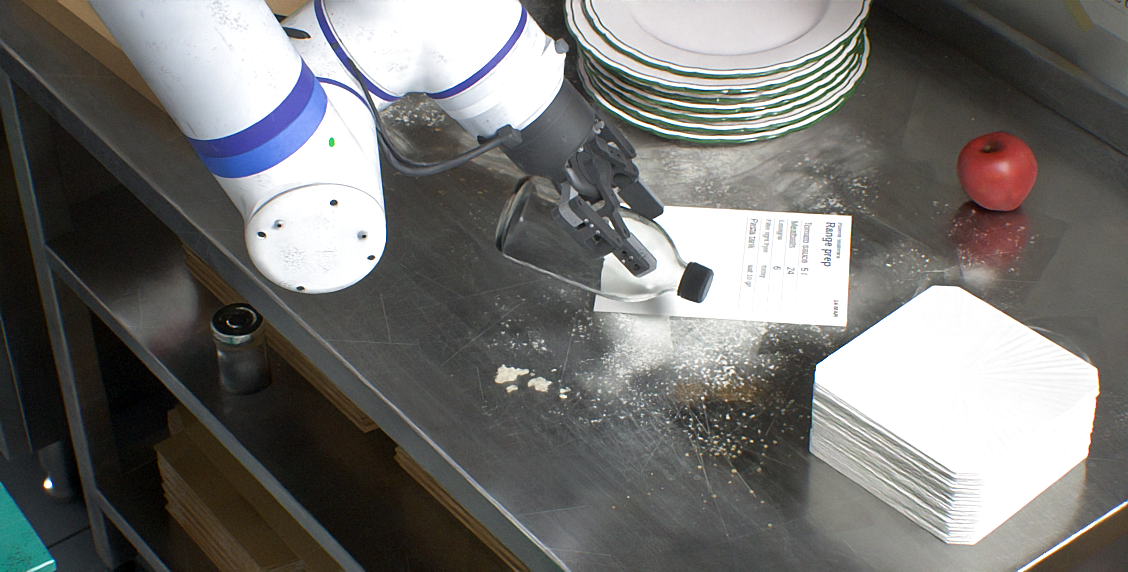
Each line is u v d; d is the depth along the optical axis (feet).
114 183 9.192
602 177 6.113
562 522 5.957
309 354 6.613
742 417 6.232
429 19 5.748
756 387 6.320
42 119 8.275
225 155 5.375
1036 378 5.961
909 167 7.038
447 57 5.805
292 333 6.651
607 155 6.197
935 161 7.057
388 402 6.315
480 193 6.997
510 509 5.996
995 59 7.351
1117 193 6.917
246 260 6.787
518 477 6.083
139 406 10.594
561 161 6.025
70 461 10.024
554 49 5.933
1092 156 7.056
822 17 7.166
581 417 6.249
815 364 6.383
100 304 8.301
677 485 6.046
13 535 6.023
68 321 8.830
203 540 9.080
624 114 7.152
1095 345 6.412
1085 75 7.091
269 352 8.068
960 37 7.443
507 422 6.242
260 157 5.370
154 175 7.107
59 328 8.832
